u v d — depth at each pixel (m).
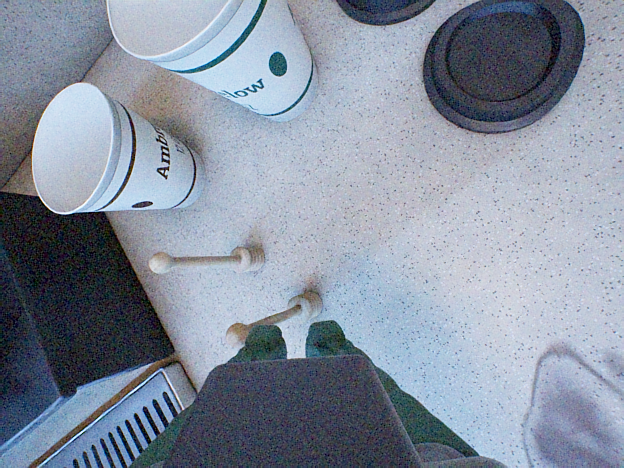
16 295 0.230
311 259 0.270
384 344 0.246
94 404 0.357
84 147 0.266
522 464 0.211
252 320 0.288
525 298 0.215
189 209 0.317
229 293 0.297
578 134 0.206
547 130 0.213
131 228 0.343
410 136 0.245
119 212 0.350
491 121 0.218
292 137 0.280
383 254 0.249
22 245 0.255
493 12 0.213
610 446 0.197
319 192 0.269
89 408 0.360
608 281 0.198
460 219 0.231
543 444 0.207
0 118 0.367
